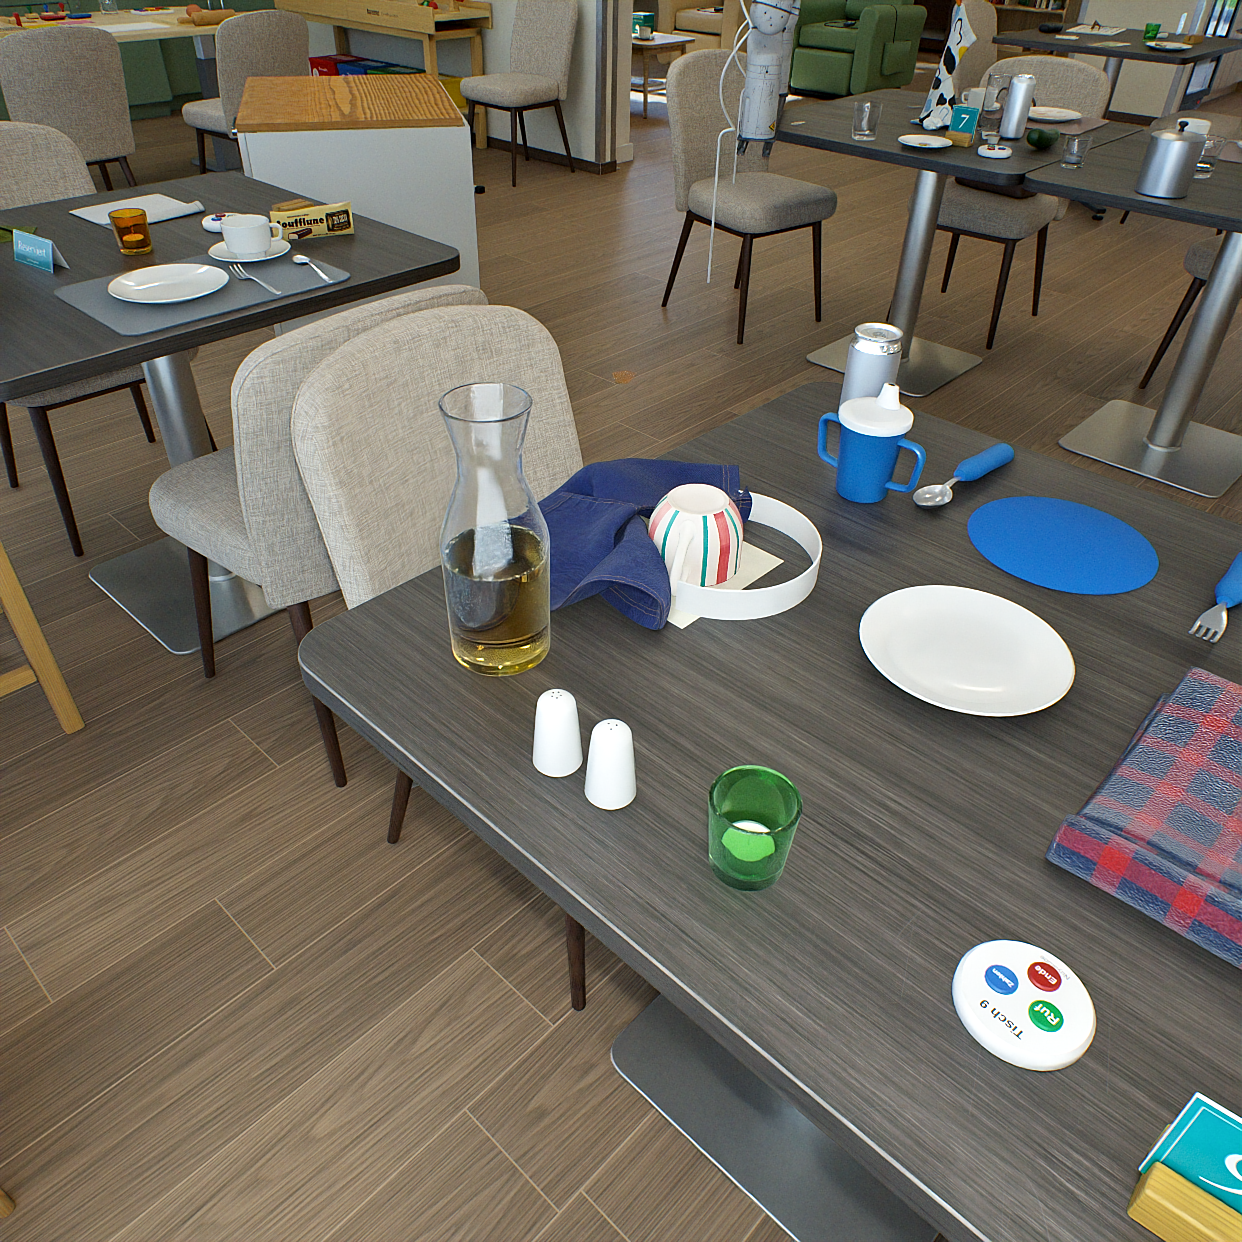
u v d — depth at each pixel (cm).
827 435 128.3
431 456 134.5
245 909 156.7
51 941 151.5
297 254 183.6
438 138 275.4
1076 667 91.1
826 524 110.6
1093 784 79.3
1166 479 273.1
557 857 72.5
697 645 92.8
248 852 165.8
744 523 110.4
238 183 225.8
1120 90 684.1
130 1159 126.1
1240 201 227.6
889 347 122.9
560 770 78.3
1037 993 62.3
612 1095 133.8
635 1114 131.8
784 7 242.1
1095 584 101.6
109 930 153.2
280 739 187.4
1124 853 68.7
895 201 509.6
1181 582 102.5
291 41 426.1
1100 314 380.3
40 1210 121.2
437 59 594.7
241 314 159.6
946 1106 58.2
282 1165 125.8
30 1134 128.4
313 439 118.8
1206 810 75.2
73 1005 143.0
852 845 73.9
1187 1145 51.3
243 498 141.9
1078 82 333.7
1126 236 465.6
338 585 161.7
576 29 513.1
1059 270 422.9
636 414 303.0
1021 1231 52.9
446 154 278.4
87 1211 121.2
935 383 322.8
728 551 98.7
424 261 182.8
